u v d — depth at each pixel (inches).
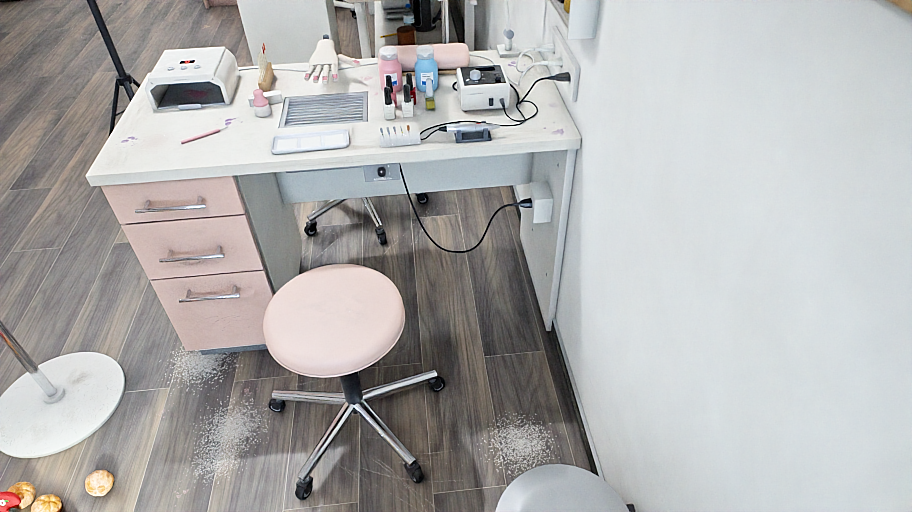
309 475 62.58
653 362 45.57
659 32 39.39
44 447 68.40
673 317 41.17
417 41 126.47
